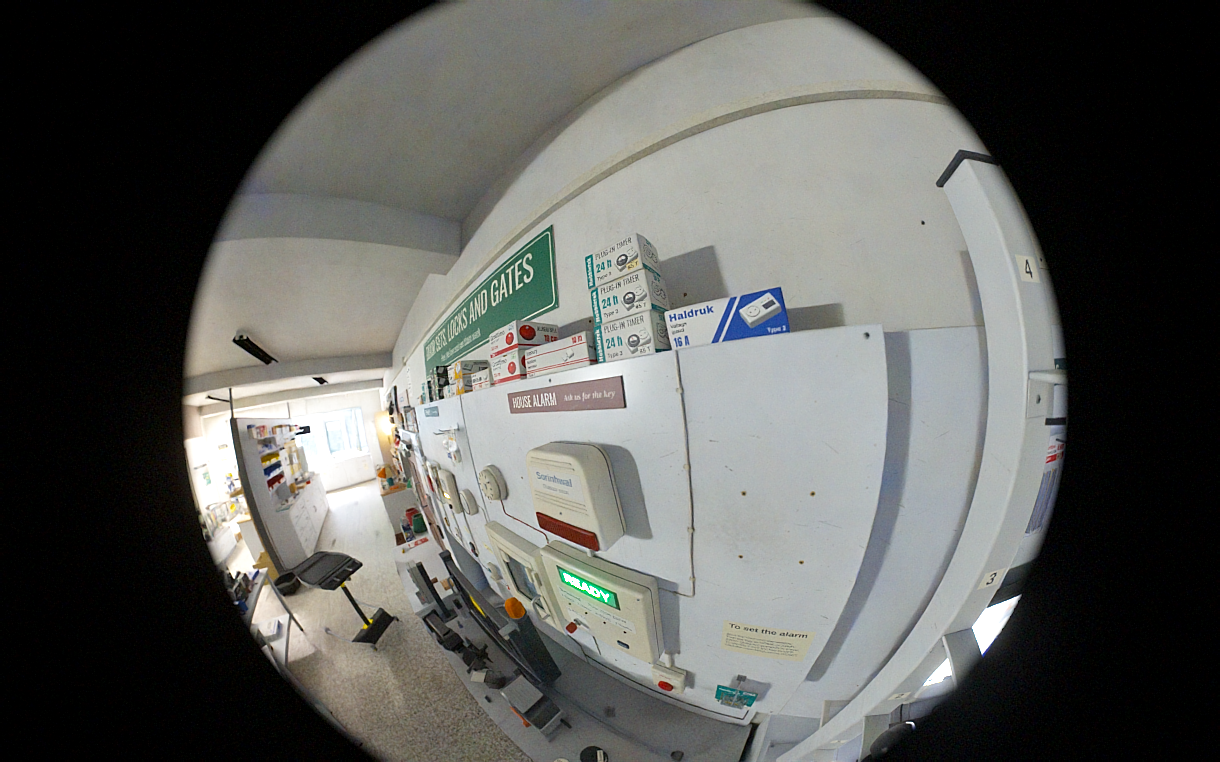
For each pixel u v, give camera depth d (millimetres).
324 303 959
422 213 728
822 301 287
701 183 348
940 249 150
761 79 207
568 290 557
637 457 331
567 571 393
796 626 217
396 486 2488
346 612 982
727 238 348
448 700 634
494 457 578
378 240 591
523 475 506
